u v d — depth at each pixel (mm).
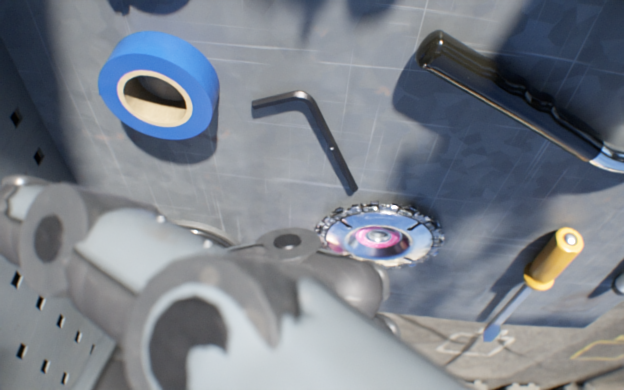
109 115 282
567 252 312
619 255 354
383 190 315
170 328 51
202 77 231
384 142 276
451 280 415
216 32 225
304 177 312
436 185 304
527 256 367
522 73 225
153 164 319
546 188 295
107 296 59
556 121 222
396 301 465
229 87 253
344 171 294
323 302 53
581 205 306
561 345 2953
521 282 405
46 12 222
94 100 272
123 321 57
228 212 360
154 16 220
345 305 54
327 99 253
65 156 322
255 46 229
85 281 61
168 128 258
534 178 288
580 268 376
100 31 230
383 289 96
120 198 77
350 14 209
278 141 285
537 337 2844
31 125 280
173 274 54
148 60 219
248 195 337
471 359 3300
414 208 319
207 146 296
